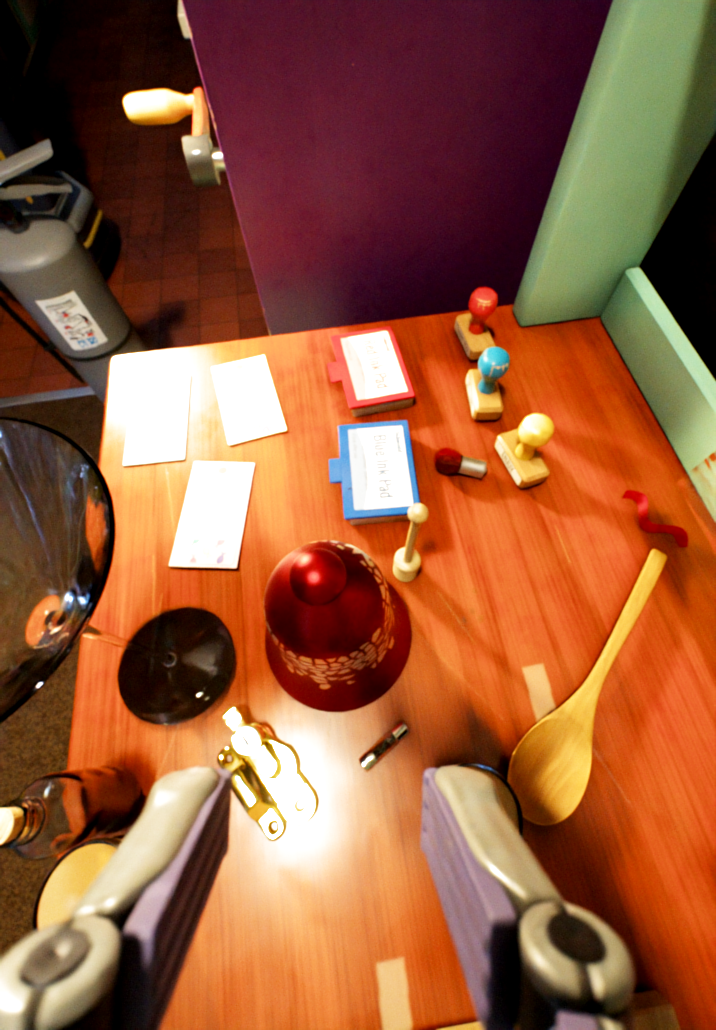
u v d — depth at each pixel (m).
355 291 0.522
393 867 0.278
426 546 0.372
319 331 0.480
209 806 0.075
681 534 0.368
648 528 0.372
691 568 0.362
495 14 0.334
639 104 0.313
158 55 2.767
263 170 0.397
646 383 0.430
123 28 2.941
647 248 0.419
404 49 0.343
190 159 0.505
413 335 0.477
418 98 0.371
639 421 0.426
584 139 0.330
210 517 0.382
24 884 0.992
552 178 0.447
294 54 0.335
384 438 0.398
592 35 0.355
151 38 2.873
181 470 0.405
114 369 0.458
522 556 0.367
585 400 0.438
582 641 0.338
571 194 0.361
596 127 0.321
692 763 0.302
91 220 1.735
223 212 2.063
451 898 0.068
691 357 0.381
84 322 1.139
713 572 0.361
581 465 0.405
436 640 0.338
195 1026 0.248
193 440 0.419
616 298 0.452
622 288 0.442
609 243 0.407
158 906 0.055
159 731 0.312
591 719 0.301
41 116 2.451
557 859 0.280
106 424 0.428
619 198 0.371
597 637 0.339
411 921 0.267
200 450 0.414
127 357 0.465
